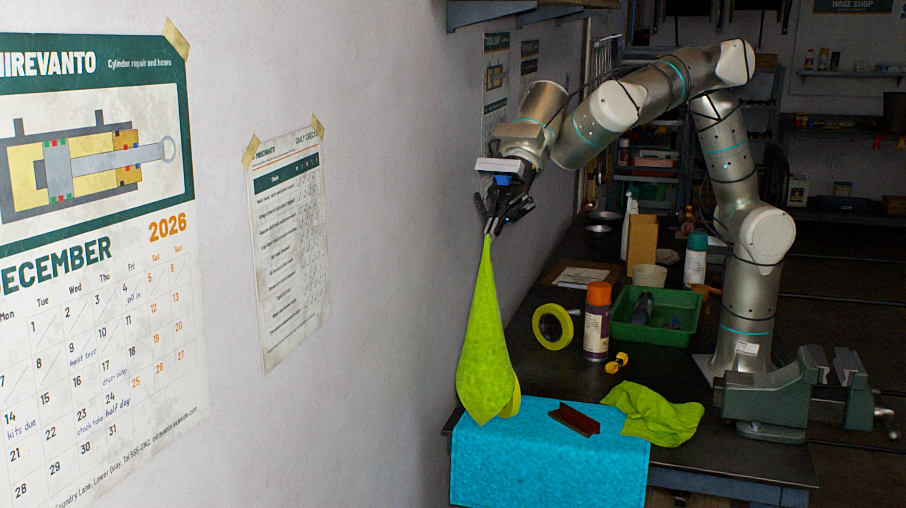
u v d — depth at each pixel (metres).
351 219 1.299
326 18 1.148
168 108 0.816
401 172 1.507
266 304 1.048
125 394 0.792
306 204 1.133
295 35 1.064
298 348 1.156
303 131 1.104
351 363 1.354
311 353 1.199
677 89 1.658
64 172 0.688
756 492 1.600
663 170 4.830
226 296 0.958
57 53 0.670
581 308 2.488
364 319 1.393
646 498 2.781
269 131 1.021
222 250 0.941
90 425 0.748
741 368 1.967
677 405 1.845
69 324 0.710
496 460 1.720
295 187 1.096
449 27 1.689
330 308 1.244
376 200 1.397
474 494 1.759
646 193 6.482
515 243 2.617
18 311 0.654
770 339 1.969
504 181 1.554
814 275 5.840
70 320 0.711
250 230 0.997
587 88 3.751
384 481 1.573
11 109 0.630
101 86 0.722
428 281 1.734
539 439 1.702
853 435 3.598
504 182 1.555
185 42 0.833
